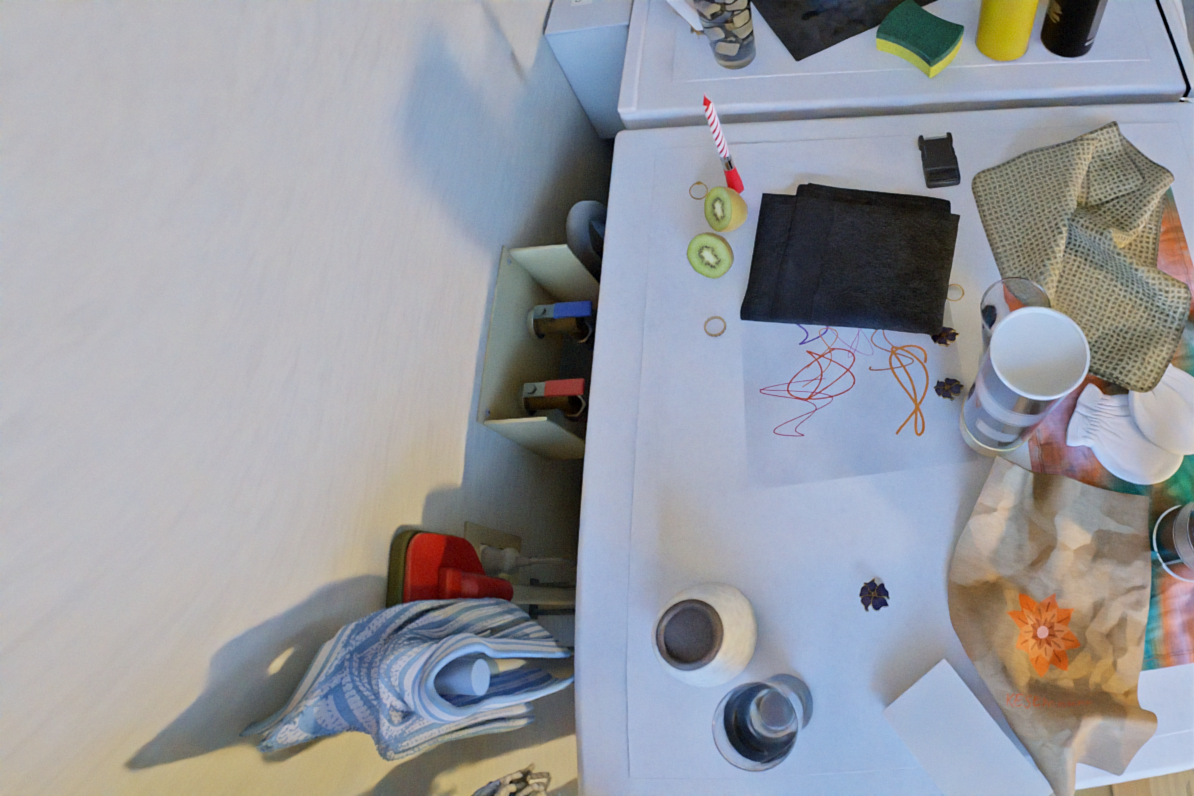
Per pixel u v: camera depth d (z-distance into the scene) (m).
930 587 0.585
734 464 0.621
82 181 0.362
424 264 0.591
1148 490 0.618
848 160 0.749
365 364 0.497
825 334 0.670
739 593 0.571
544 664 0.593
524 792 0.492
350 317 0.481
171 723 0.384
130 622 0.365
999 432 0.542
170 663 0.378
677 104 0.783
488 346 0.699
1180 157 0.758
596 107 0.988
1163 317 0.677
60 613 0.352
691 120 0.793
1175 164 0.755
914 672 0.560
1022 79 0.805
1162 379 0.652
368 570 0.477
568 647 0.731
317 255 0.449
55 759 0.362
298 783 0.436
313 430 0.437
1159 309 0.678
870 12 0.831
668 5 0.843
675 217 0.718
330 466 0.449
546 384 0.744
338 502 0.454
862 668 0.560
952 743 0.517
